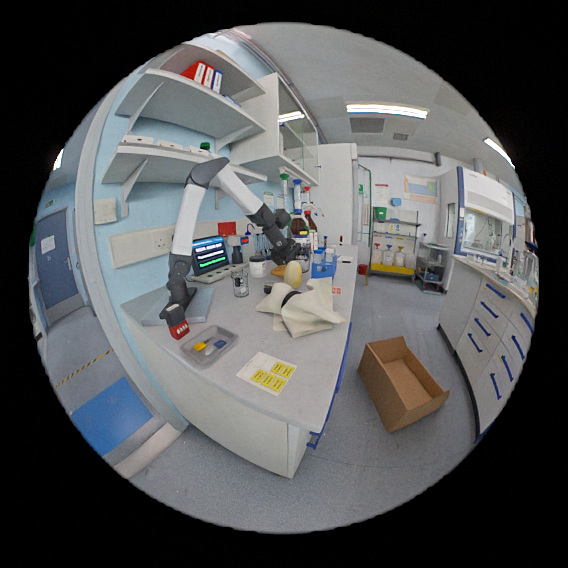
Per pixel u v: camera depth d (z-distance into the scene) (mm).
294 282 571
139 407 746
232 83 495
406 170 2583
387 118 1578
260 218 550
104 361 1029
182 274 421
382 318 1914
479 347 682
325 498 343
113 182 350
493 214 1373
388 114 1426
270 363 282
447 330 1262
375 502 221
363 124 1932
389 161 2677
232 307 482
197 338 325
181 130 537
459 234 1892
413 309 2029
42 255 858
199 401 340
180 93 296
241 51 517
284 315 396
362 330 1732
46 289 1022
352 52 501
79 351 979
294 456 251
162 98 283
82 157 203
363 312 2091
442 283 2462
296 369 268
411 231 2953
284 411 191
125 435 480
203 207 799
